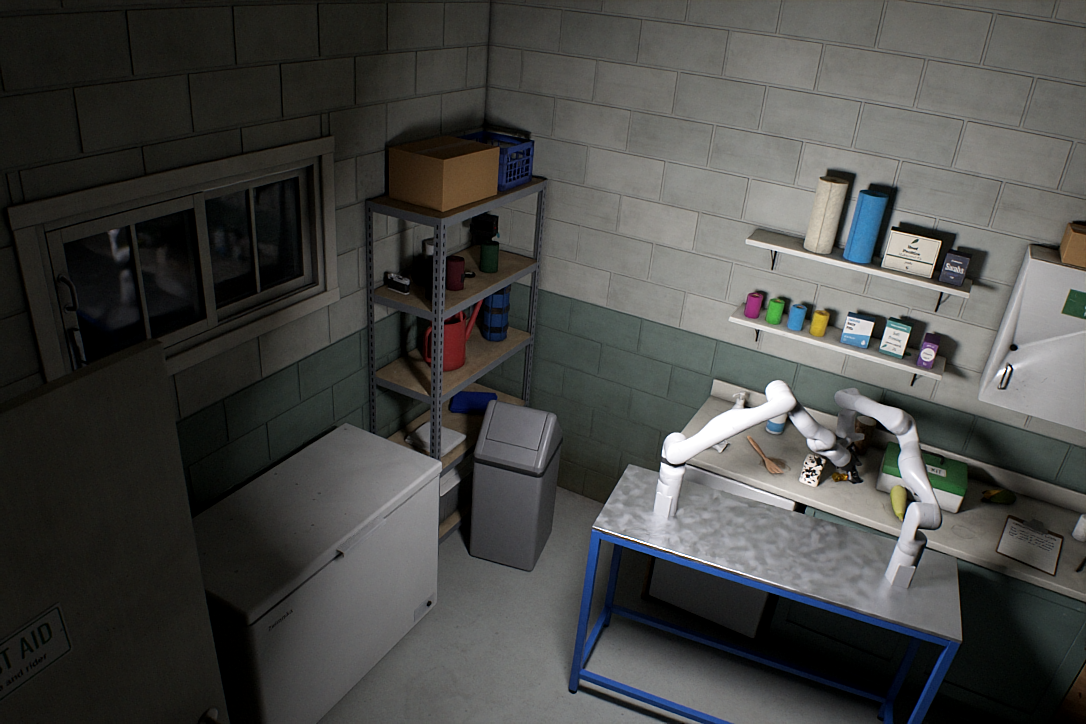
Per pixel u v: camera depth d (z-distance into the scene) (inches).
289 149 114.76
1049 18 106.43
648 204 148.25
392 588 130.76
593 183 152.18
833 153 128.54
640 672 138.47
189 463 116.54
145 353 59.56
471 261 159.55
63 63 82.36
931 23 114.19
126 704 67.46
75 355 94.63
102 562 61.12
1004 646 121.82
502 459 148.65
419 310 137.30
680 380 159.19
